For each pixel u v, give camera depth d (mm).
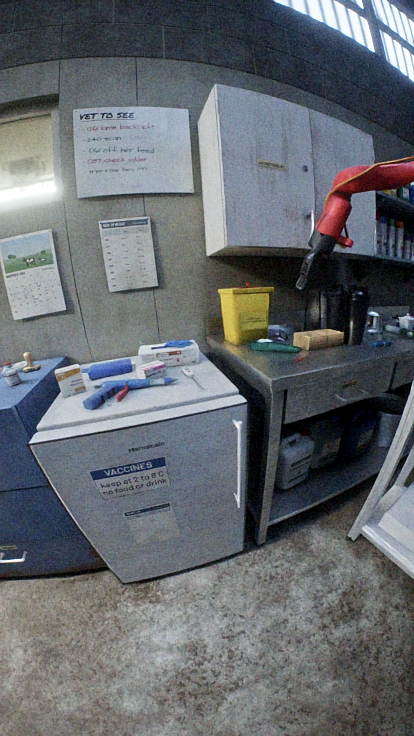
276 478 1002
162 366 729
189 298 1001
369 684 333
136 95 610
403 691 273
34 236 716
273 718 305
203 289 1005
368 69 724
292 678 412
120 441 498
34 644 470
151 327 997
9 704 248
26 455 527
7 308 777
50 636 514
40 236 724
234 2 455
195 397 594
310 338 734
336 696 329
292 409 633
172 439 537
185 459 572
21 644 456
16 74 418
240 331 840
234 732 277
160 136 703
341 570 744
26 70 424
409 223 1203
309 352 734
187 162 774
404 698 252
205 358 900
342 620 559
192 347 809
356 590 650
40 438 449
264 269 1053
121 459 516
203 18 485
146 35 484
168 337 1037
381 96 815
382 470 690
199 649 533
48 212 704
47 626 547
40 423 501
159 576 772
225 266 995
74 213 737
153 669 464
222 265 989
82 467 492
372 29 638
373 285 1296
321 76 715
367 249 901
